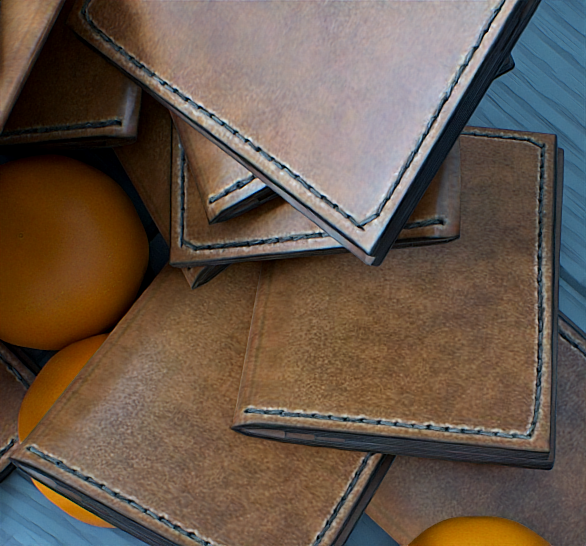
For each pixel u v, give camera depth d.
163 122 0.359
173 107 0.323
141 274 0.378
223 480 0.339
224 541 0.331
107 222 0.367
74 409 0.343
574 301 0.401
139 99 0.344
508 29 0.282
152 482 0.336
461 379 0.350
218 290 0.368
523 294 0.366
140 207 0.403
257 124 0.310
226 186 0.323
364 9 0.297
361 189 0.297
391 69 0.293
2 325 0.370
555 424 0.350
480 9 0.284
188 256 0.342
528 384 0.351
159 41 0.324
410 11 0.291
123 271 0.370
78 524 0.395
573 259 0.402
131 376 0.350
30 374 0.390
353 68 0.298
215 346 0.359
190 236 0.342
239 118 0.313
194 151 0.328
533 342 0.358
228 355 0.358
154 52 0.325
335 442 0.345
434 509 0.387
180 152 0.345
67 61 0.356
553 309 0.364
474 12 0.284
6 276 0.365
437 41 0.288
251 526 0.334
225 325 0.363
